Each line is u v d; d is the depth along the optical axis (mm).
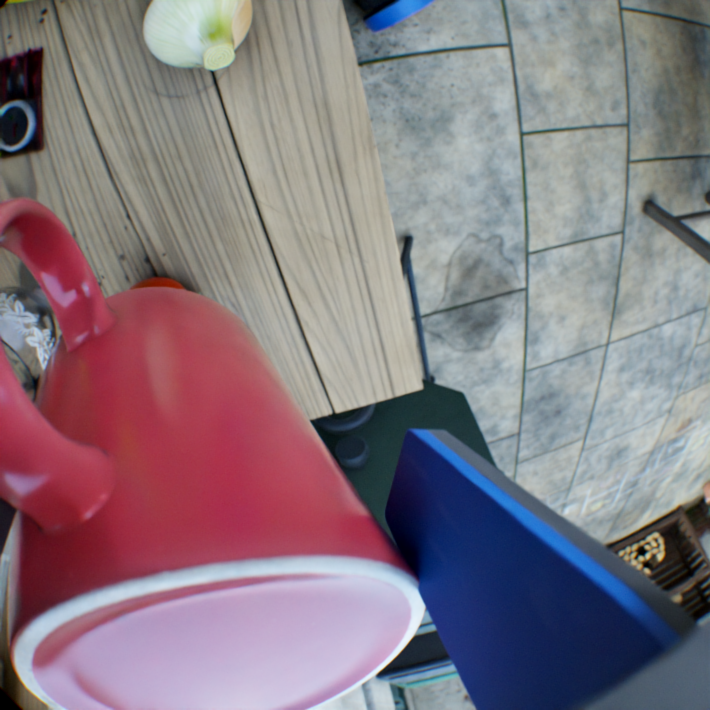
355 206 389
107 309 95
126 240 362
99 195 328
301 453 74
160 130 307
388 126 1155
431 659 1913
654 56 1047
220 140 327
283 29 276
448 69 1063
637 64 1071
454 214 1370
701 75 1084
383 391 542
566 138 1244
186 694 58
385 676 1877
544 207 1402
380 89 1080
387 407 953
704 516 4237
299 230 393
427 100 1119
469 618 53
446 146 1220
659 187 1404
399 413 934
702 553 3509
